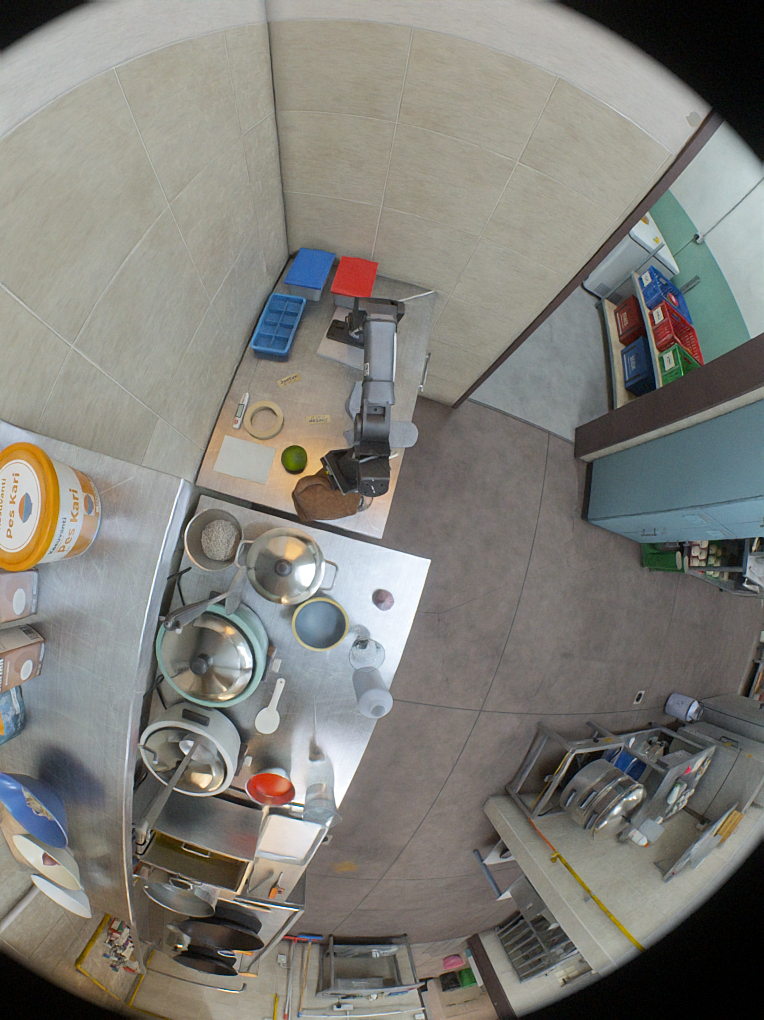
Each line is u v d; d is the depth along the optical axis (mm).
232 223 596
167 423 700
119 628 275
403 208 715
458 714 1665
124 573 282
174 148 301
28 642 244
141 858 571
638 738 1410
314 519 889
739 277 596
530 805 1411
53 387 346
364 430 601
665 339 1244
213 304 696
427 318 1018
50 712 260
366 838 1541
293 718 900
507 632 1723
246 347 1007
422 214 716
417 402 1869
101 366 427
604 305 1880
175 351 623
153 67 129
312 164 619
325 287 1028
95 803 245
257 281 880
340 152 563
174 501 290
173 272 497
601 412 1892
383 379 585
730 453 695
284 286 1028
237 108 340
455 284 962
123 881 221
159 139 262
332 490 857
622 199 355
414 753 1634
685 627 1702
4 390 264
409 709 1671
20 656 226
